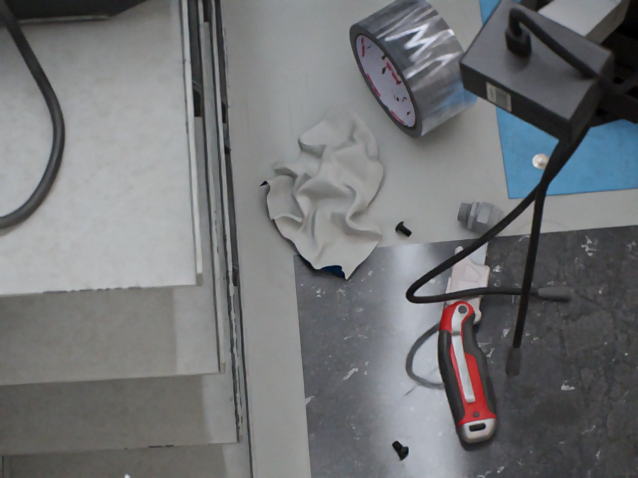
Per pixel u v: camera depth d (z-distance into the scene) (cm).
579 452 131.5
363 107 144.1
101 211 93.3
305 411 134.7
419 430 133.2
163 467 127.2
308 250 138.7
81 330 104.2
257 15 148.3
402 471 132.2
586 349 134.6
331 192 138.9
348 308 137.4
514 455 131.9
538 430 132.5
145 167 94.4
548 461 131.5
